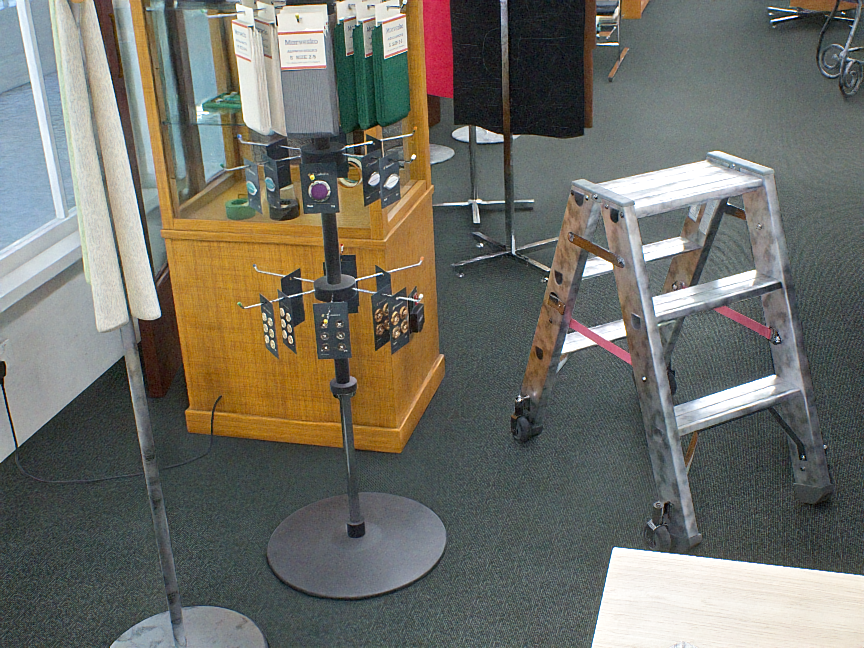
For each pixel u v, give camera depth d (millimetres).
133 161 3191
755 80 6829
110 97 1762
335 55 2160
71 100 1746
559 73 4010
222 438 3196
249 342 3070
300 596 2537
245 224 2926
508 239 4259
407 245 3046
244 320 3046
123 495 2950
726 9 9086
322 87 2075
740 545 2635
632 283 2521
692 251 2943
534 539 2693
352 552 2635
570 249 2718
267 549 2705
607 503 2816
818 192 4896
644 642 1227
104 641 2428
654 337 2517
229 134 3284
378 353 2980
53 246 3362
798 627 1238
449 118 6335
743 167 2695
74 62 1724
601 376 3434
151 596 2561
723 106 6302
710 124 5974
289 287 2490
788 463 2945
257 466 3051
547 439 3111
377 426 3075
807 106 6219
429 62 4445
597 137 5844
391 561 2607
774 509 2760
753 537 2661
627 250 2509
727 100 6420
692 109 6273
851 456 2962
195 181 3882
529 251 4319
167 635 2413
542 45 3995
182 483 2990
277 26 2142
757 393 2683
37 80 3262
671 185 2640
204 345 3112
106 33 2993
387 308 2407
